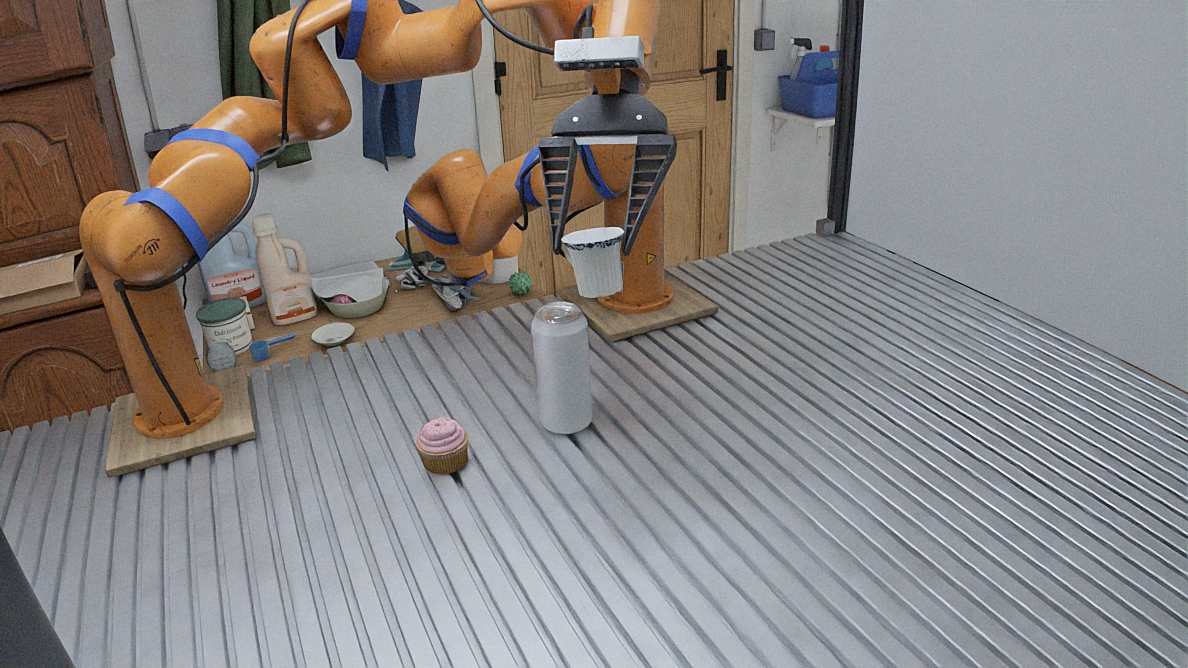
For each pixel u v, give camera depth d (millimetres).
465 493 865
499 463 894
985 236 1225
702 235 2746
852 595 700
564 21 849
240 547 769
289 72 888
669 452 922
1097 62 960
